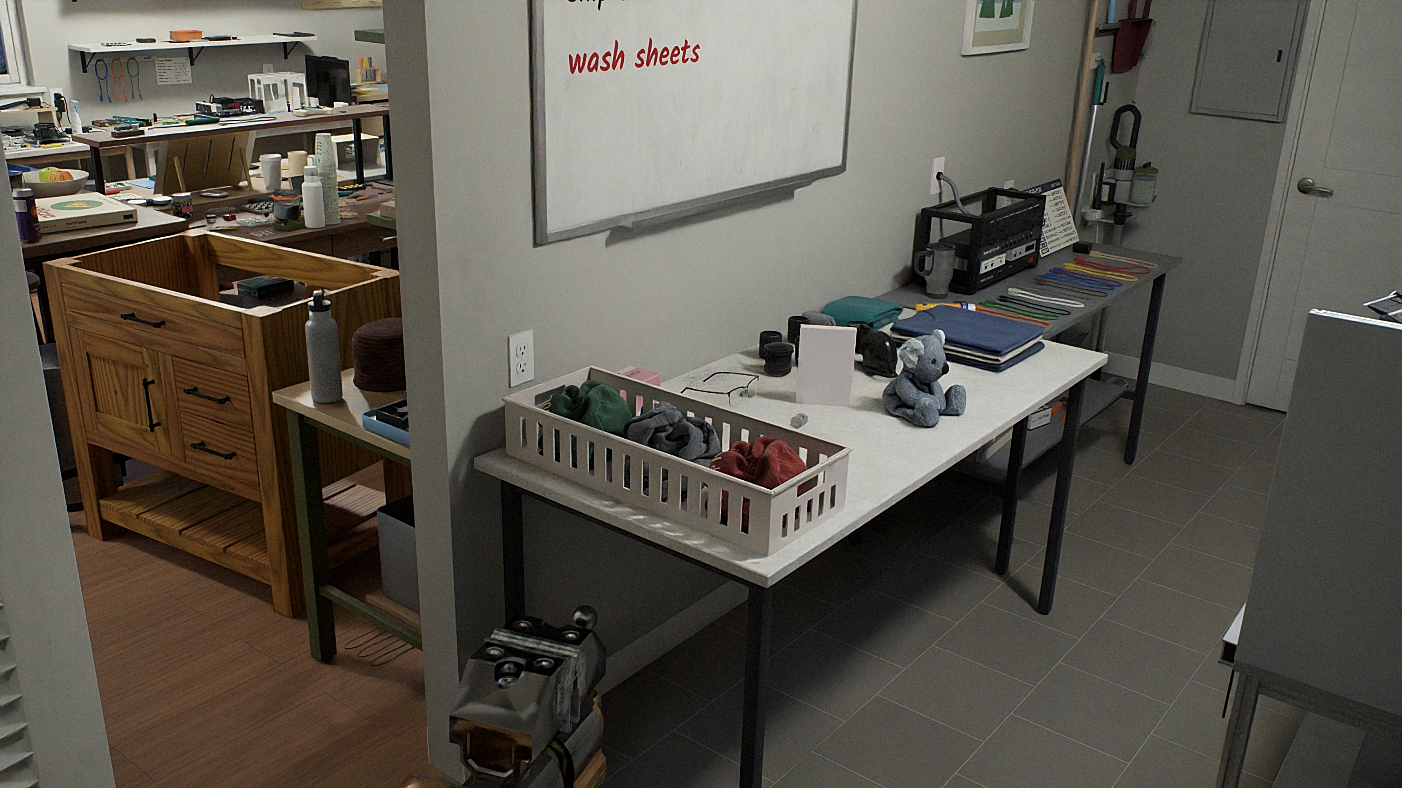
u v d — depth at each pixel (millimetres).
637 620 3140
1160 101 5077
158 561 3667
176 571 3614
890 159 3606
